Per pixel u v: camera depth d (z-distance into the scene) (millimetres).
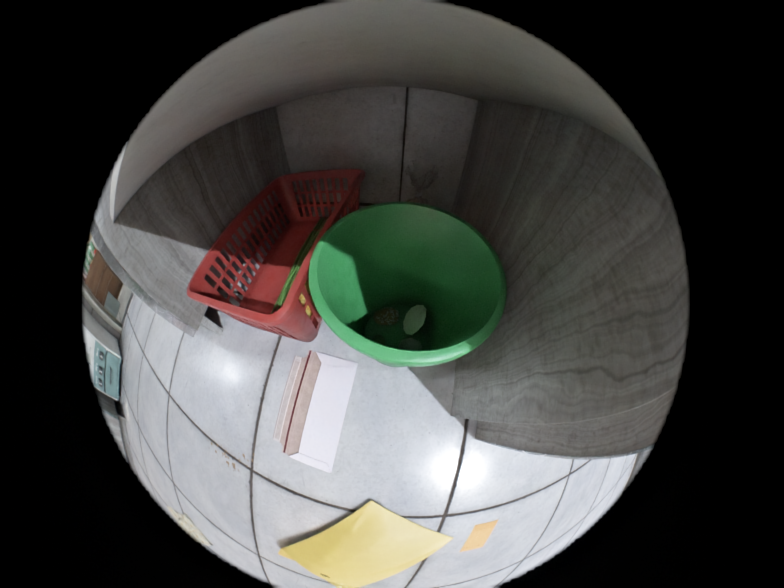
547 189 109
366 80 153
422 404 300
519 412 121
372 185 520
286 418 274
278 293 404
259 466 210
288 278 394
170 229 153
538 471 191
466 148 353
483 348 235
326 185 430
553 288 113
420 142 371
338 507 188
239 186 302
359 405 298
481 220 293
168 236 153
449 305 283
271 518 136
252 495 162
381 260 288
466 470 229
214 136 150
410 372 330
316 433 264
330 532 137
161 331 321
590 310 69
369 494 209
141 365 225
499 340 196
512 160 162
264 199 413
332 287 204
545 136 82
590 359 62
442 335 288
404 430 277
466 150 359
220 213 276
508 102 116
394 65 72
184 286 220
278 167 414
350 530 145
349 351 347
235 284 346
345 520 163
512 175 171
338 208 295
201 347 323
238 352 330
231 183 273
